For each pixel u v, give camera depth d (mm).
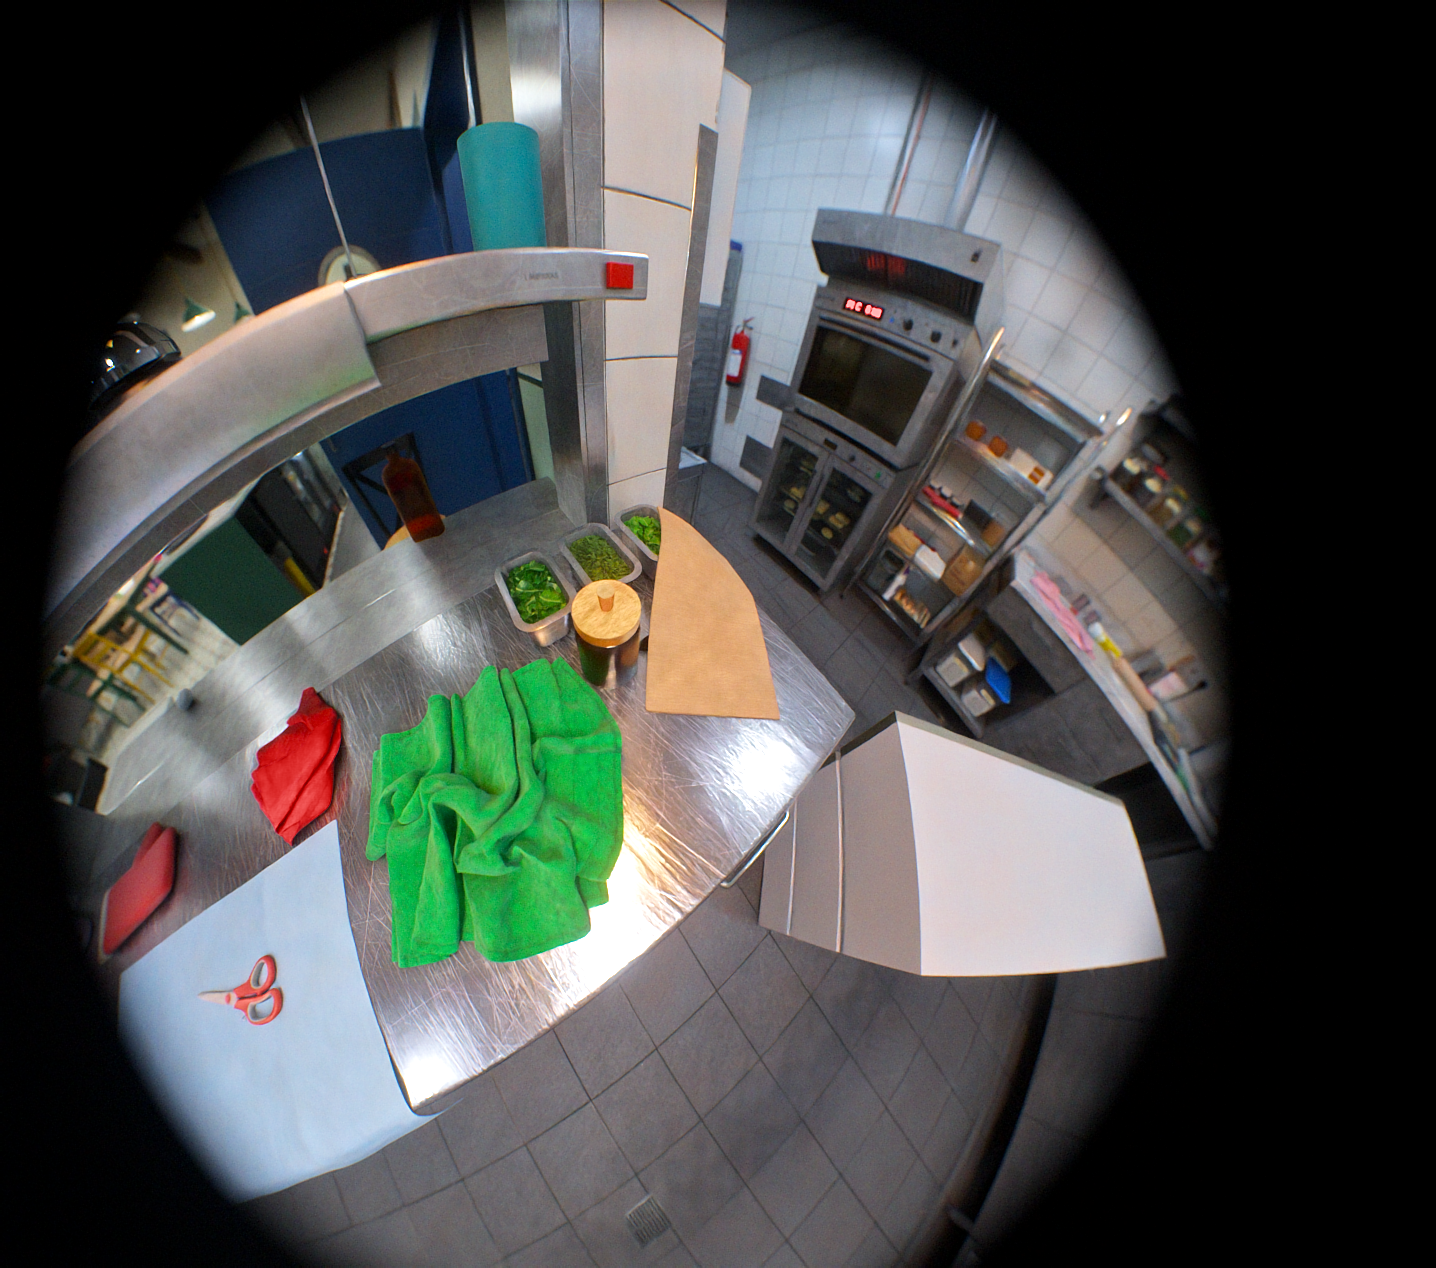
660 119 154
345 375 111
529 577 449
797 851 852
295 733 349
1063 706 741
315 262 527
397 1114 156
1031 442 775
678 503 1012
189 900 192
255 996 167
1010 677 1198
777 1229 411
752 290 1620
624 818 338
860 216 551
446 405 1303
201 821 251
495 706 358
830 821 727
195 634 1566
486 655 445
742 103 167
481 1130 573
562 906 267
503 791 321
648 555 477
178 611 1748
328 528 2100
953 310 570
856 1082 646
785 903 822
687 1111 652
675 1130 619
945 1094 546
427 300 123
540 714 394
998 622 944
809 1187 476
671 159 193
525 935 263
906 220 456
